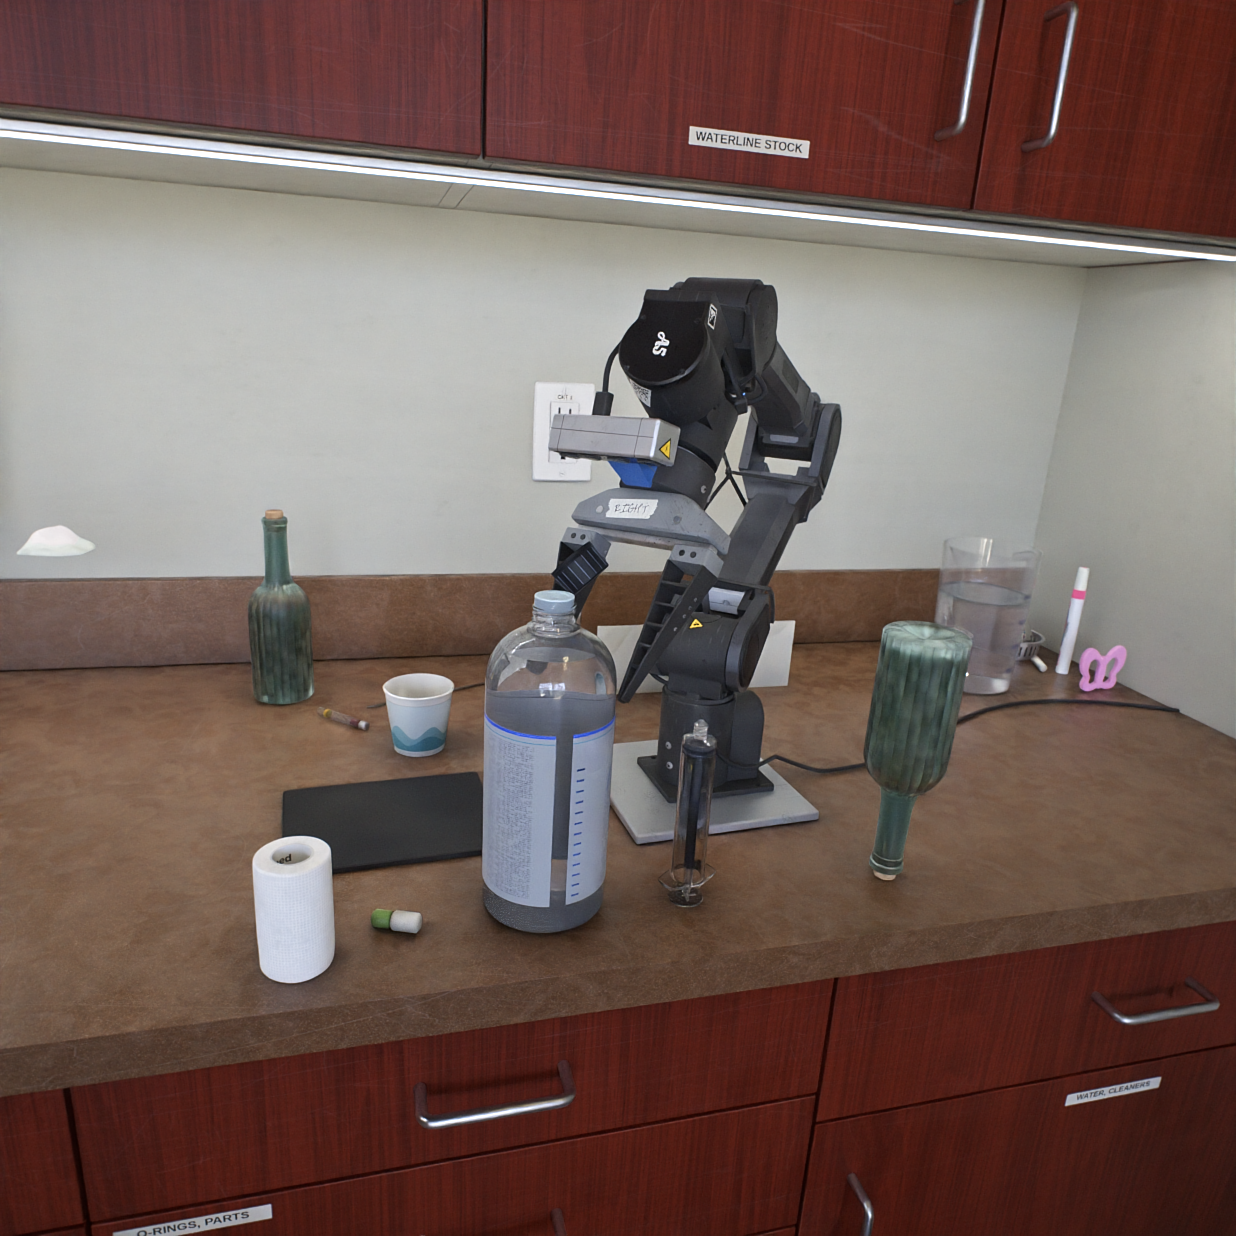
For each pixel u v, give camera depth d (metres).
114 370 0.928
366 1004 0.536
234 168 0.776
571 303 1.024
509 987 0.559
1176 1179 0.860
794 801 0.781
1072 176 0.782
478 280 0.992
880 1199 0.757
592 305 1.031
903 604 1.244
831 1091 0.703
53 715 0.878
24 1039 0.492
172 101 0.601
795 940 0.613
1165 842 0.768
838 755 0.895
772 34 0.685
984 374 1.187
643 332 0.589
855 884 0.681
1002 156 0.760
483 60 0.658
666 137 0.687
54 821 0.700
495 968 0.569
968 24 0.720
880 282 1.112
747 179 0.712
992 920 0.649
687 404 0.595
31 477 0.938
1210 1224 0.899
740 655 0.736
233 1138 0.575
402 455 1.027
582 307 1.029
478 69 0.641
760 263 1.066
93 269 0.897
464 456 1.045
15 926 0.580
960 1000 0.709
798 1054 0.682
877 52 0.708
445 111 0.644
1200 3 0.765
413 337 0.992
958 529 1.248
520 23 0.639
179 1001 0.526
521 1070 0.618
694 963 0.591
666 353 0.577
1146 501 1.099
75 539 0.803
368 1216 0.622
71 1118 0.548
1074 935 0.677
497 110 0.652
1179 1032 0.793
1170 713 1.054
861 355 1.134
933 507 1.227
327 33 0.612
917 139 0.737
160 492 0.974
